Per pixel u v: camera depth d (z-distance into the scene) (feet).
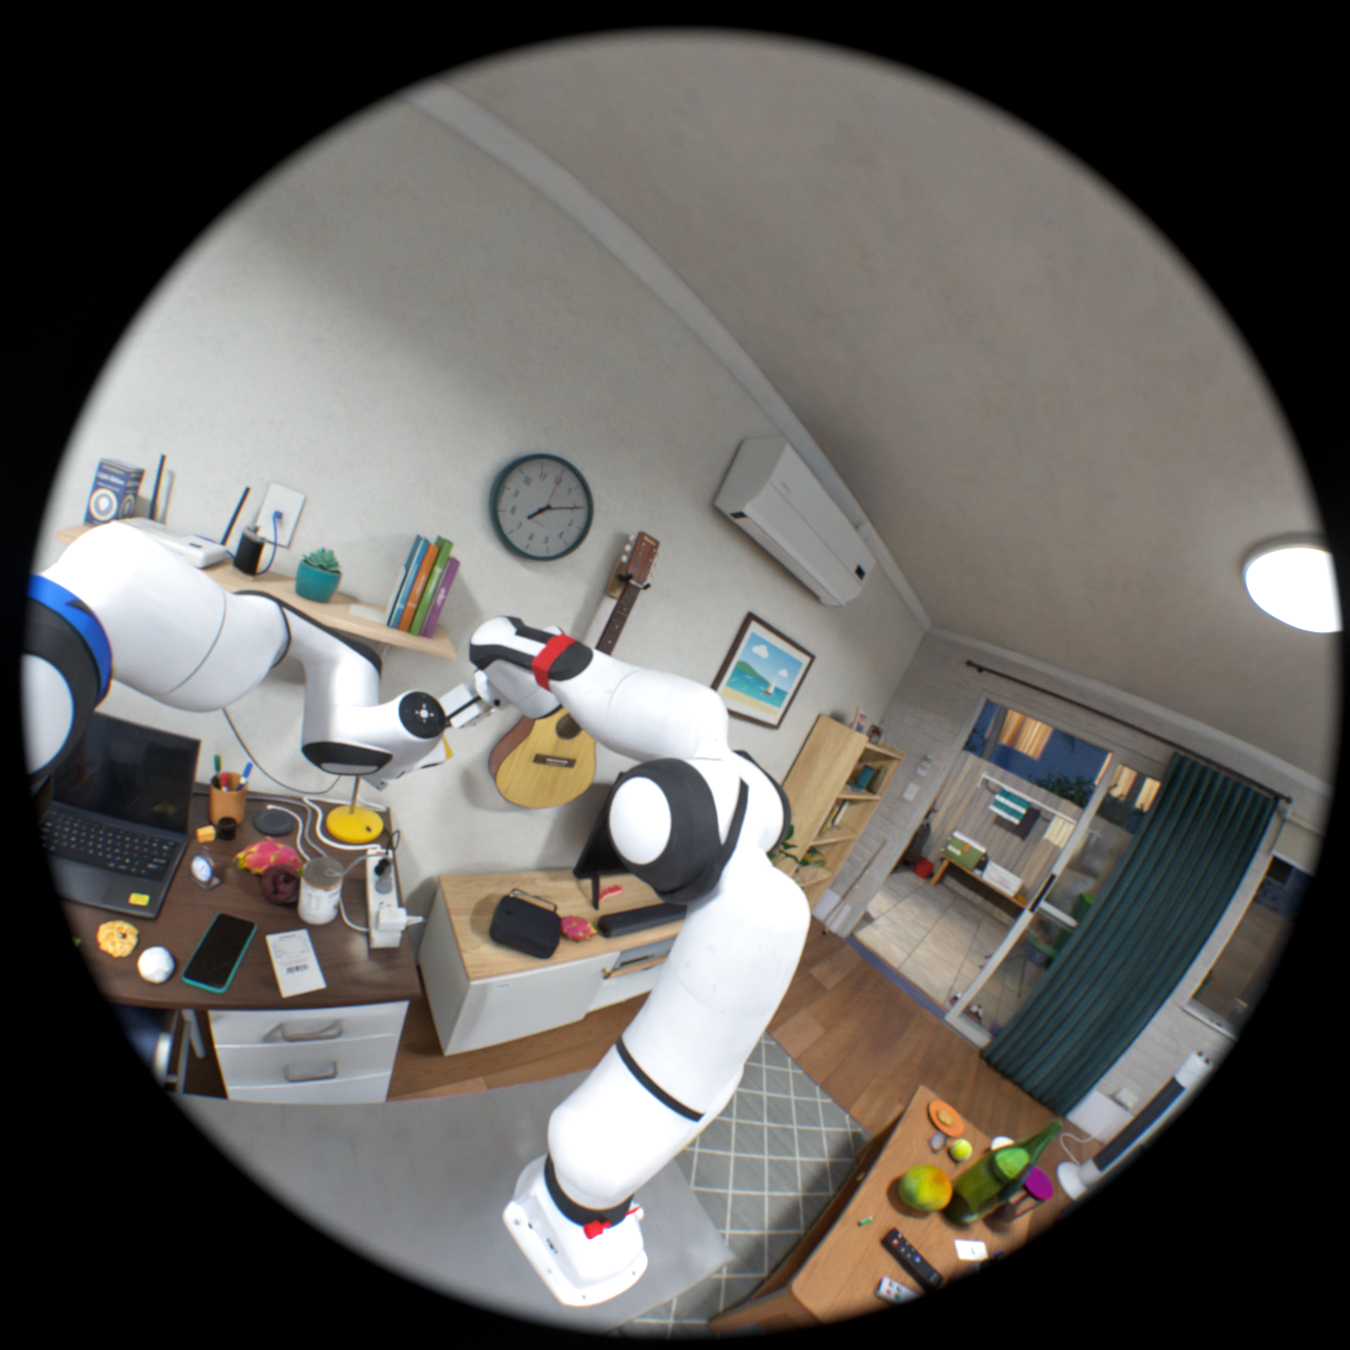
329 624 2.102
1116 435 2.198
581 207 2.314
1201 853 4.612
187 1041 1.630
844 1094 4.662
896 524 5.615
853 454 4.496
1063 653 6.471
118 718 1.502
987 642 8.297
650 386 3.396
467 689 2.269
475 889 3.902
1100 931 5.458
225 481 1.881
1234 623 2.799
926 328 2.387
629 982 5.039
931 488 4.331
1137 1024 4.396
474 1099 1.578
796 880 7.879
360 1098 2.017
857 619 7.169
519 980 3.300
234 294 1.426
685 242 2.514
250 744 2.500
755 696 6.062
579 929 3.826
